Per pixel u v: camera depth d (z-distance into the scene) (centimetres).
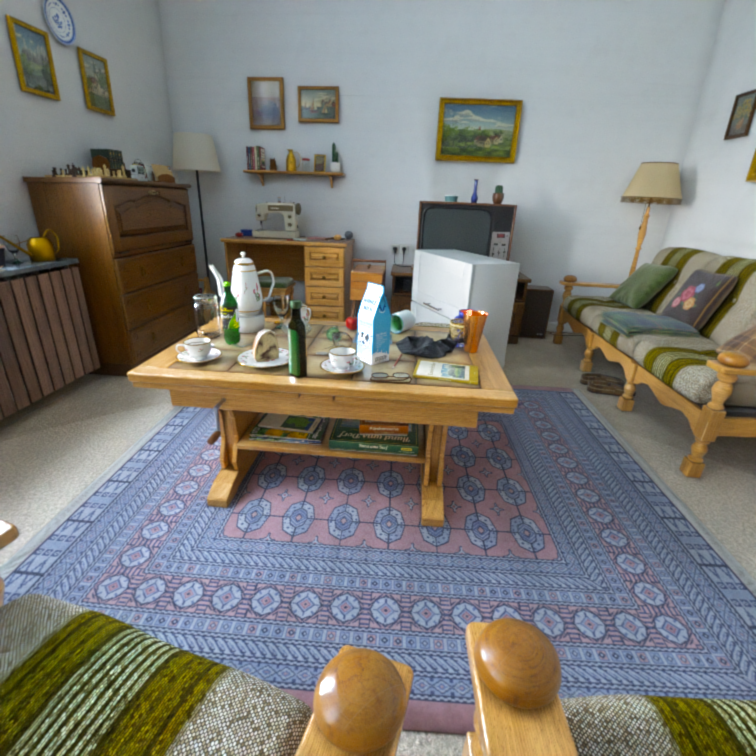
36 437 194.9
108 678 57.4
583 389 271.7
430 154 349.8
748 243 265.0
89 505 153.0
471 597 123.2
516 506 161.8
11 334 193.7
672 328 235.8
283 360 140.8
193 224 388.3
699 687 100.4
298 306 121.8
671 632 114.1
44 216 229.0
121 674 58.1
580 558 138.4
